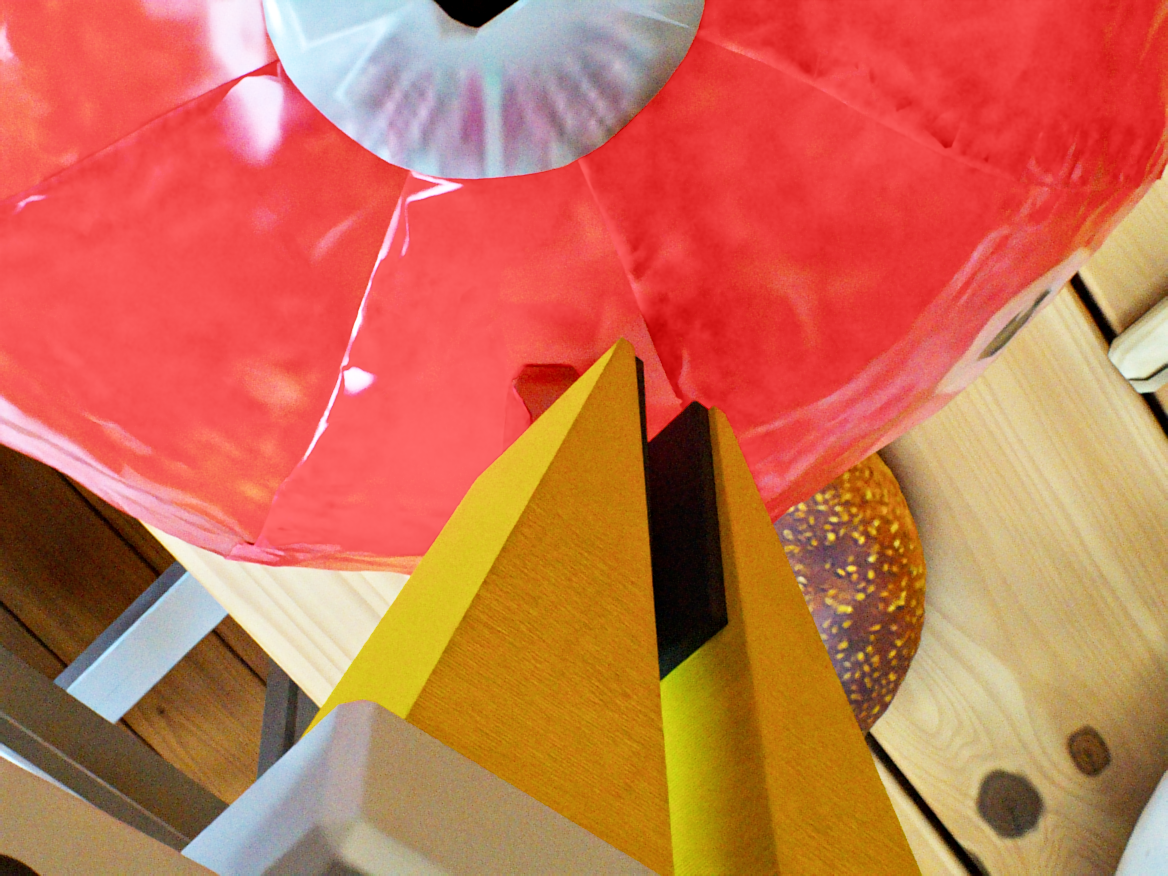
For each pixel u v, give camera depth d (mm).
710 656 153
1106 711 462
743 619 152
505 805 106
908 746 461
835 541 404
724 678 149
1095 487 434
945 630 447
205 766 1304
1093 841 479
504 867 102
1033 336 415
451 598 135
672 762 148
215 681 1275
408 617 146
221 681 1276
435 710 114
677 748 149
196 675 1272
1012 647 451
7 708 632
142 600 1112
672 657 156
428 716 113
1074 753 466
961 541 437
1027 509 435
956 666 452
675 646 155
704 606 154
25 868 77
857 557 406
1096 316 436
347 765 100
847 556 406
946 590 442
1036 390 421
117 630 1110
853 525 404
